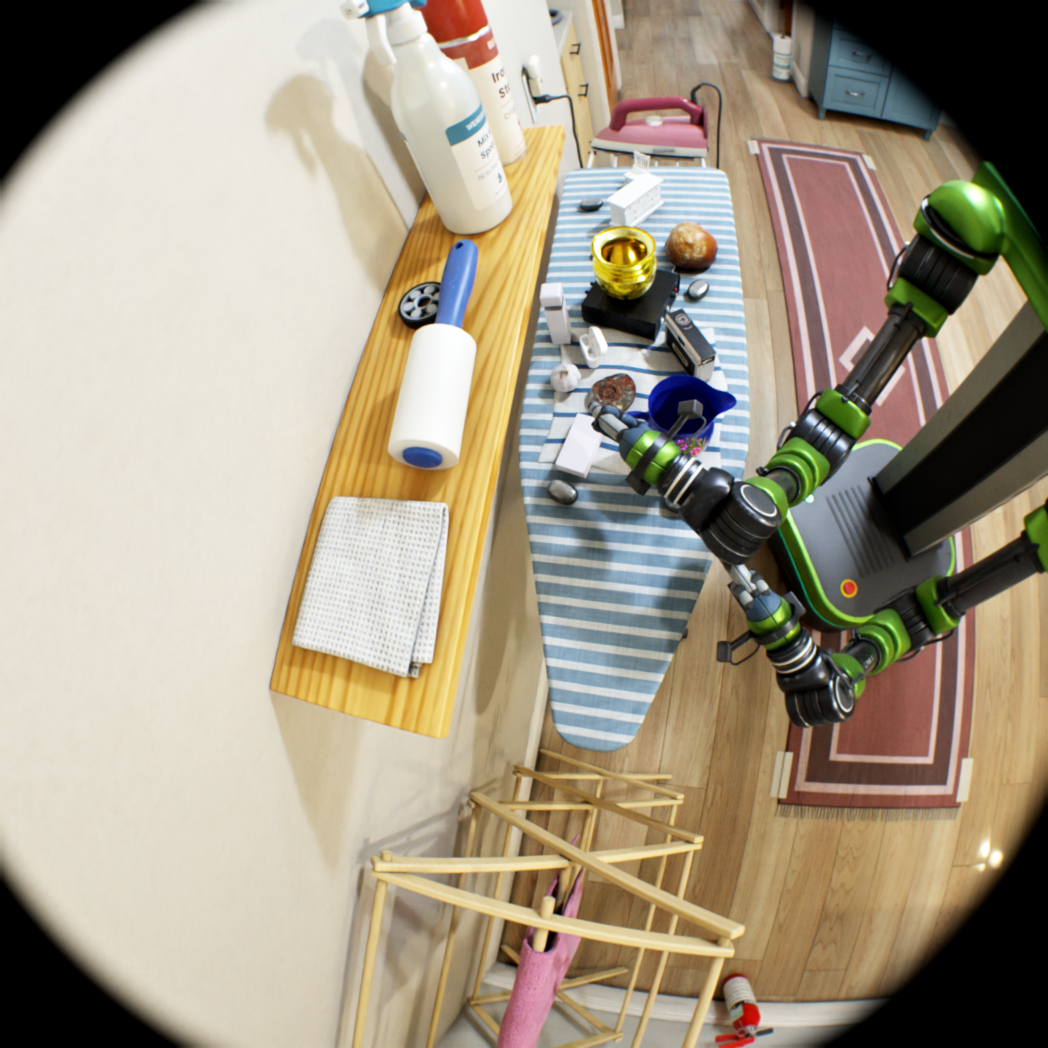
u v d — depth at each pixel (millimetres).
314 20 273
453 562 356
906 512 1078
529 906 1321
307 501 397
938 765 1115
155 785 255
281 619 377
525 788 1369
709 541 544
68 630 203
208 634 303
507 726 1127
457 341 363
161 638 265
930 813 1079
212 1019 260
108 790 220
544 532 765
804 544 1213
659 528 721
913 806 1102
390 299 458
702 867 1239
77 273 181
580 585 726
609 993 1133
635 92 2414
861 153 1869
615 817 1355
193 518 286
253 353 317
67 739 198
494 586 921
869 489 1202
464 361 365
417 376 351
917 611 671
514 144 469
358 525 373
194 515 286
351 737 487
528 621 1220
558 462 771
